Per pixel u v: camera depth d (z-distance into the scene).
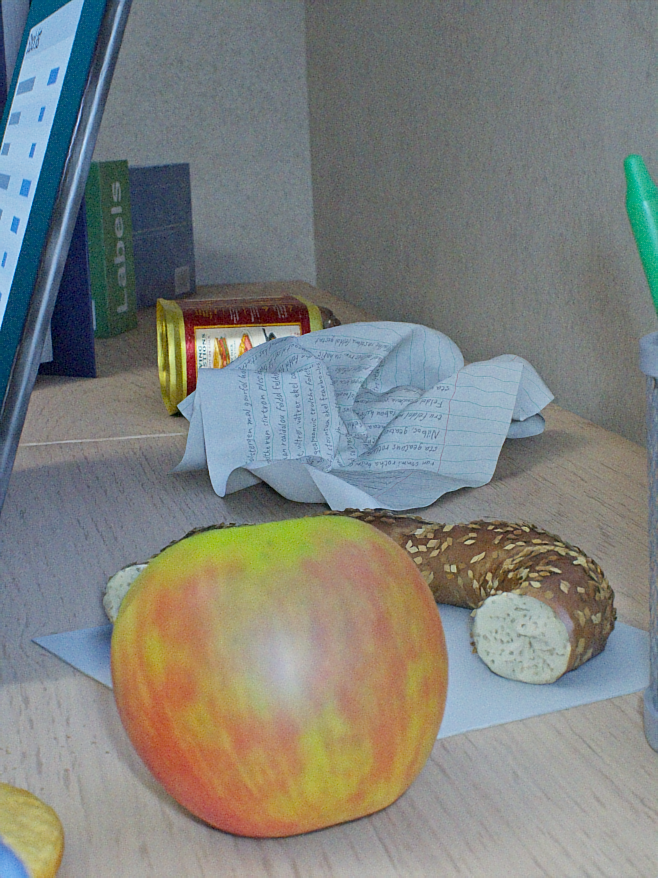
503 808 0.413
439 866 0.382
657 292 0.426
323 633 0.375
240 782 0.377
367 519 0.587
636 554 0.643
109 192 1.384
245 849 0.396
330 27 1.666
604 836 0.394
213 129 1.807
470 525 0.569
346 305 1.552
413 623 0.388
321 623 0.375
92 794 0.432
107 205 1.380
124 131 1.793
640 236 0.423
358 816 0.392
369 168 1.533
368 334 0.851
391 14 1.404
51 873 0.374
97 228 1.369
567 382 1.017
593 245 0.954
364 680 0.376
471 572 0.563
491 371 0.811
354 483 0.766
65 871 0.388
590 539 0.668
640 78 0.865
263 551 0.384
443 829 0.402
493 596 0.502
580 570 0.509
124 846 0.400
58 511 0.758
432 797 0.421
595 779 0.428
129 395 1.081
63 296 1.165
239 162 1.816
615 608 0.533
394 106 1.417
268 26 1.800
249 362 0.817
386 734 0.380
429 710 0.390
